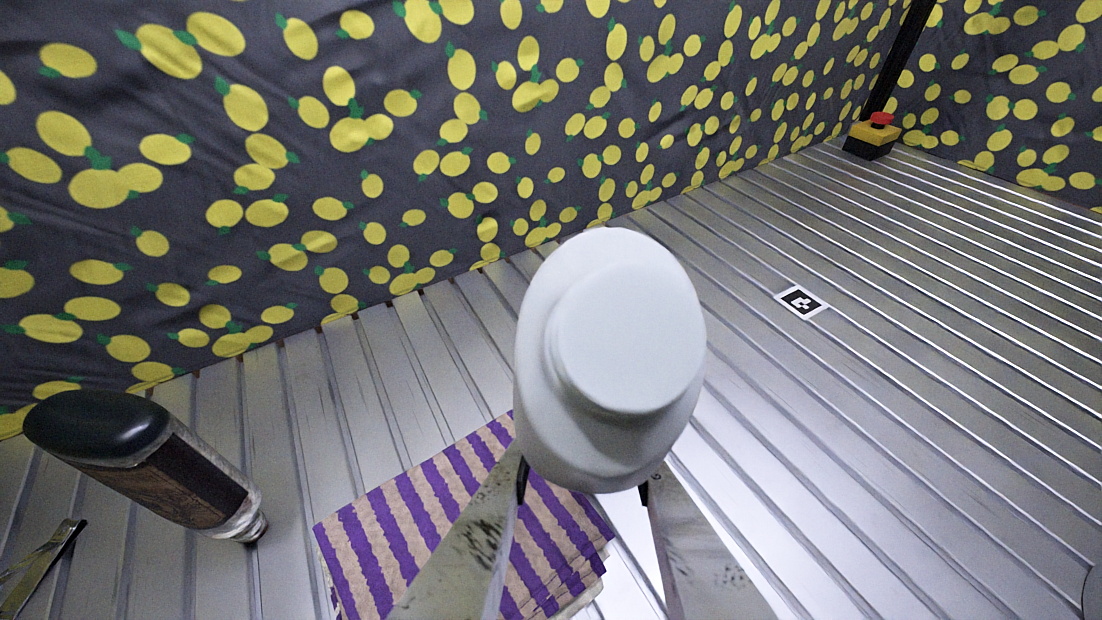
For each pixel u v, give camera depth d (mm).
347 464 434
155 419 255
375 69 435
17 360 422
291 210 472
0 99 321
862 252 674
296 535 386
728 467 426
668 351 77
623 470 100
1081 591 347
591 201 701
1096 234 700
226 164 417
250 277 491
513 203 622
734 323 567
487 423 443
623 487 117
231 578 362
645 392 76
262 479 423
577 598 343
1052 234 701
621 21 543
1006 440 442
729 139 791
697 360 77
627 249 113
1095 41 684
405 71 450
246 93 393
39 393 449
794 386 494
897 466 432
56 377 449
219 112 391
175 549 379
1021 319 565
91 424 247
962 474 426
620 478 103
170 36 347
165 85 362
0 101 321
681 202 789
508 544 140
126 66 344
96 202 384
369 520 364
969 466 423
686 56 628
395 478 390
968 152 867
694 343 78
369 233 535
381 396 506
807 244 691
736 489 410
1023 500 399
